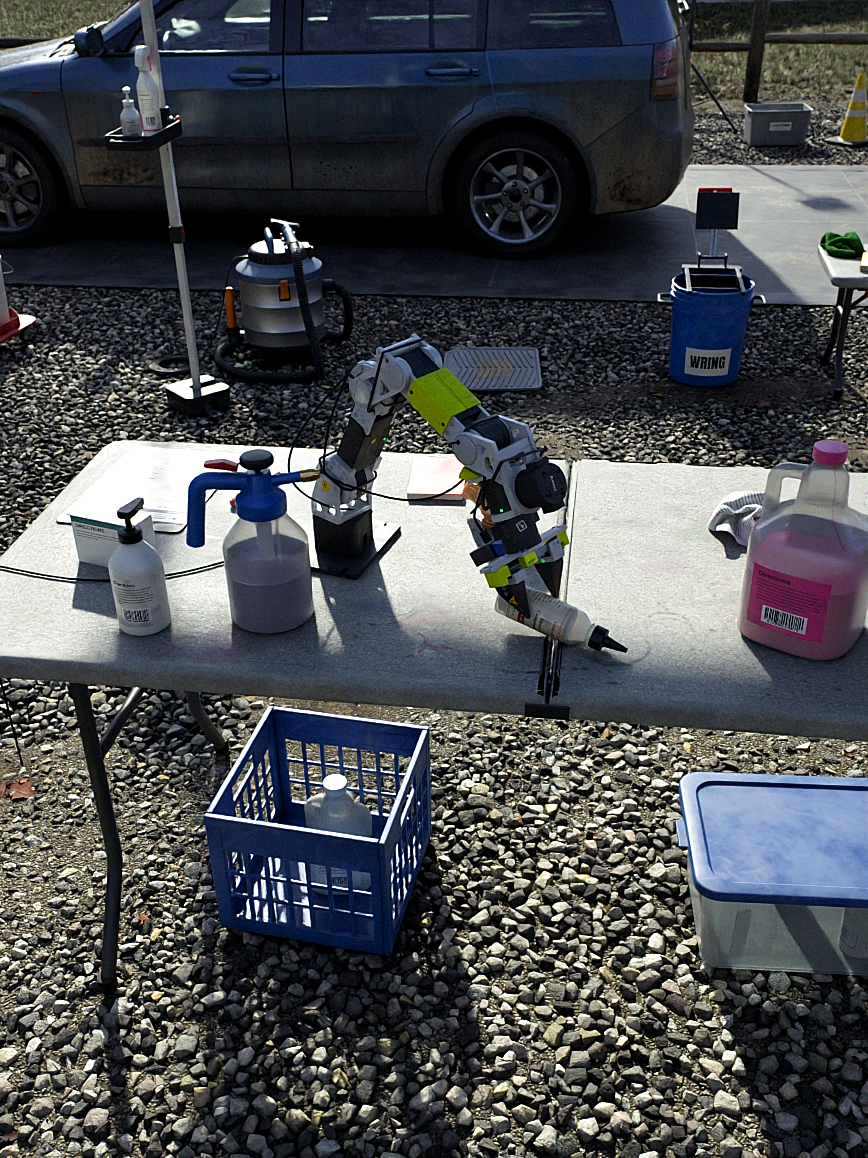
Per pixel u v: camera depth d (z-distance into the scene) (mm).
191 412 4291
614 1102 1872
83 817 2450
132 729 2710
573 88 5571
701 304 4294
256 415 4313
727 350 4392
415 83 5639
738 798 2143
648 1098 1869
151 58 3774
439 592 1777
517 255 5999
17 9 18881
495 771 2561
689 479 2098
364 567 1833
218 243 6396
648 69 5514
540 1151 1797
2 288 4860
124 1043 1973
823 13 15869
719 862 2005
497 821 2425
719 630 1673
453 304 5417
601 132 5660
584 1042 1961
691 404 4326
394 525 1947
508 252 5992
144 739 2674
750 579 1607
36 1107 1872
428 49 5599
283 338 4634
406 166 5861
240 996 2057
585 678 1578
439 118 5707
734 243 6206
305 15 5762
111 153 6043
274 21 5684
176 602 1766
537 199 5922
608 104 5590
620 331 5074
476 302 5458
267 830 2010
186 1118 1849
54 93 5914
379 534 1920
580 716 1554
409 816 2164
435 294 5527
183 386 4369
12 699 2818
